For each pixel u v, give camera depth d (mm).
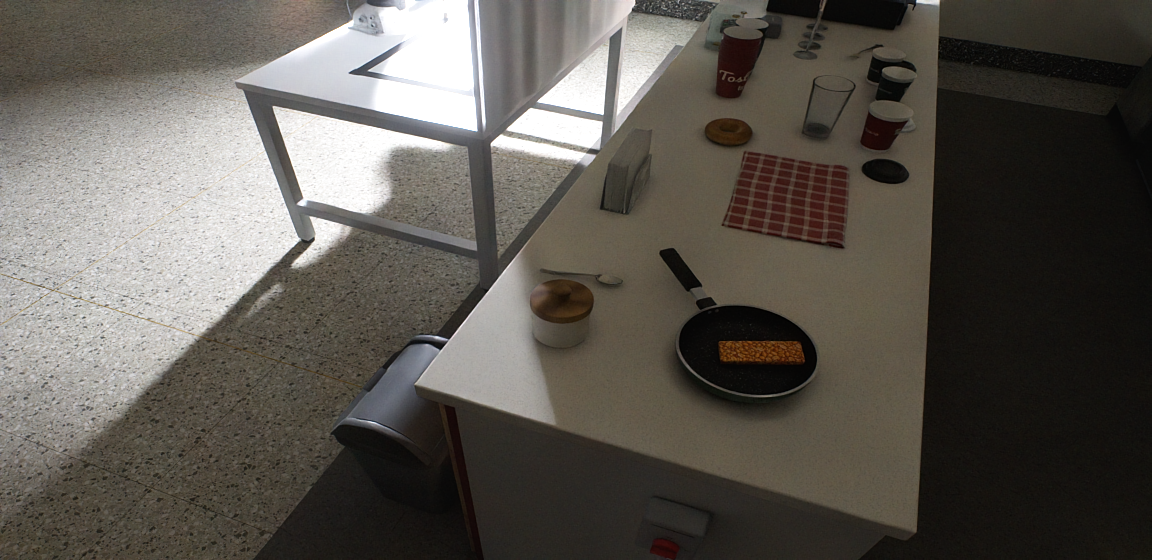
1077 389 2159
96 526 1698
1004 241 2750
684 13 4481
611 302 1130
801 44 1991
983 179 3108
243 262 2492
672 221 1308
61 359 2110
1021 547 1742
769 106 1690
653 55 4036
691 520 978
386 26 2321
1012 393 2138
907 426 956
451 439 1106
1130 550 1745
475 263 2532
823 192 1399
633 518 1100
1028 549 1739
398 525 1734
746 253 1241
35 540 1663
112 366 2096
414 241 2339
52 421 1933
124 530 1693
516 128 3311
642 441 923
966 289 2515
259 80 2054
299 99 2006
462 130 1874
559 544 1306
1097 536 1772
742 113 1656
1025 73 4044
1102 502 1850
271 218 2701
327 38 2312
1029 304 2463
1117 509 1835
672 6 4472
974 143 3363
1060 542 1756
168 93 3485
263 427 1946
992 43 4011
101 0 4465
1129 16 3681
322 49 2241
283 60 2167
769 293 1161
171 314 2277
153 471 1823
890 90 1676
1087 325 2388
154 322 2245
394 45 2282
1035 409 2092
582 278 1174
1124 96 3473
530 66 1957
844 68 1884
